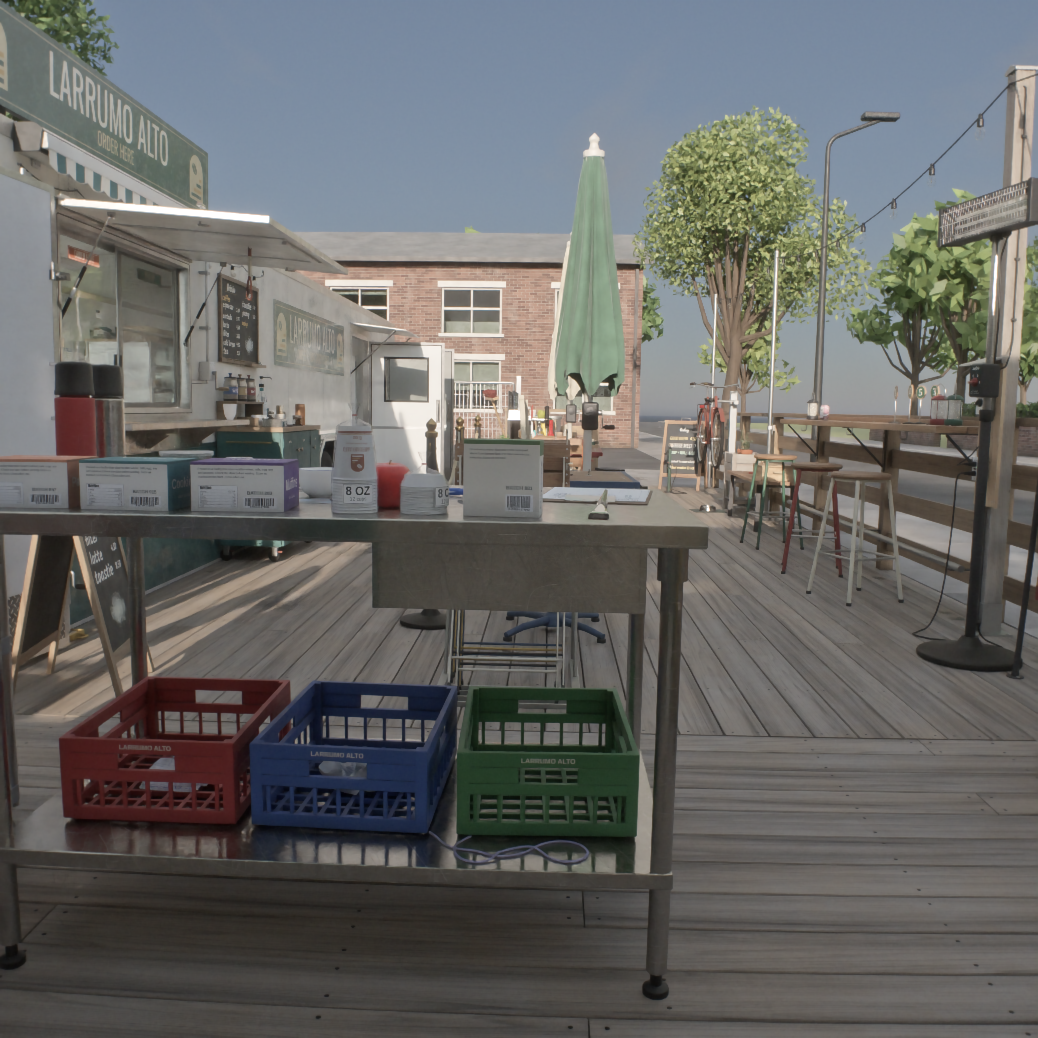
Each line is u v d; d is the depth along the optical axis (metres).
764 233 17.080
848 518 7.106
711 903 1.974
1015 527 4.512
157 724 2.164
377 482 1.666
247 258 5.183
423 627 4.397
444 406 12.386
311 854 1.666
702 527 1.513
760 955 1.782
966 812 2.439
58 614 3.510
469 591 1.659
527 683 3.568
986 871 2.116
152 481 1.581
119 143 4.695
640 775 2.061
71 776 1.753
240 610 4.738
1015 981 1.692
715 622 4.652
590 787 1.729
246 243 4.606
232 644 4.062
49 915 1.866
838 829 2.337
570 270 5.202
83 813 1.762
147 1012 1.572
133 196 4.506
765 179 17.239
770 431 9.409
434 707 2.141
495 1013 1.601
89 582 3.129
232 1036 1.519
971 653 3.909
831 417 7.350
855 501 5.099
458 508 1.708
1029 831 2.324
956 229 4.062
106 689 3.379
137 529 1.542
